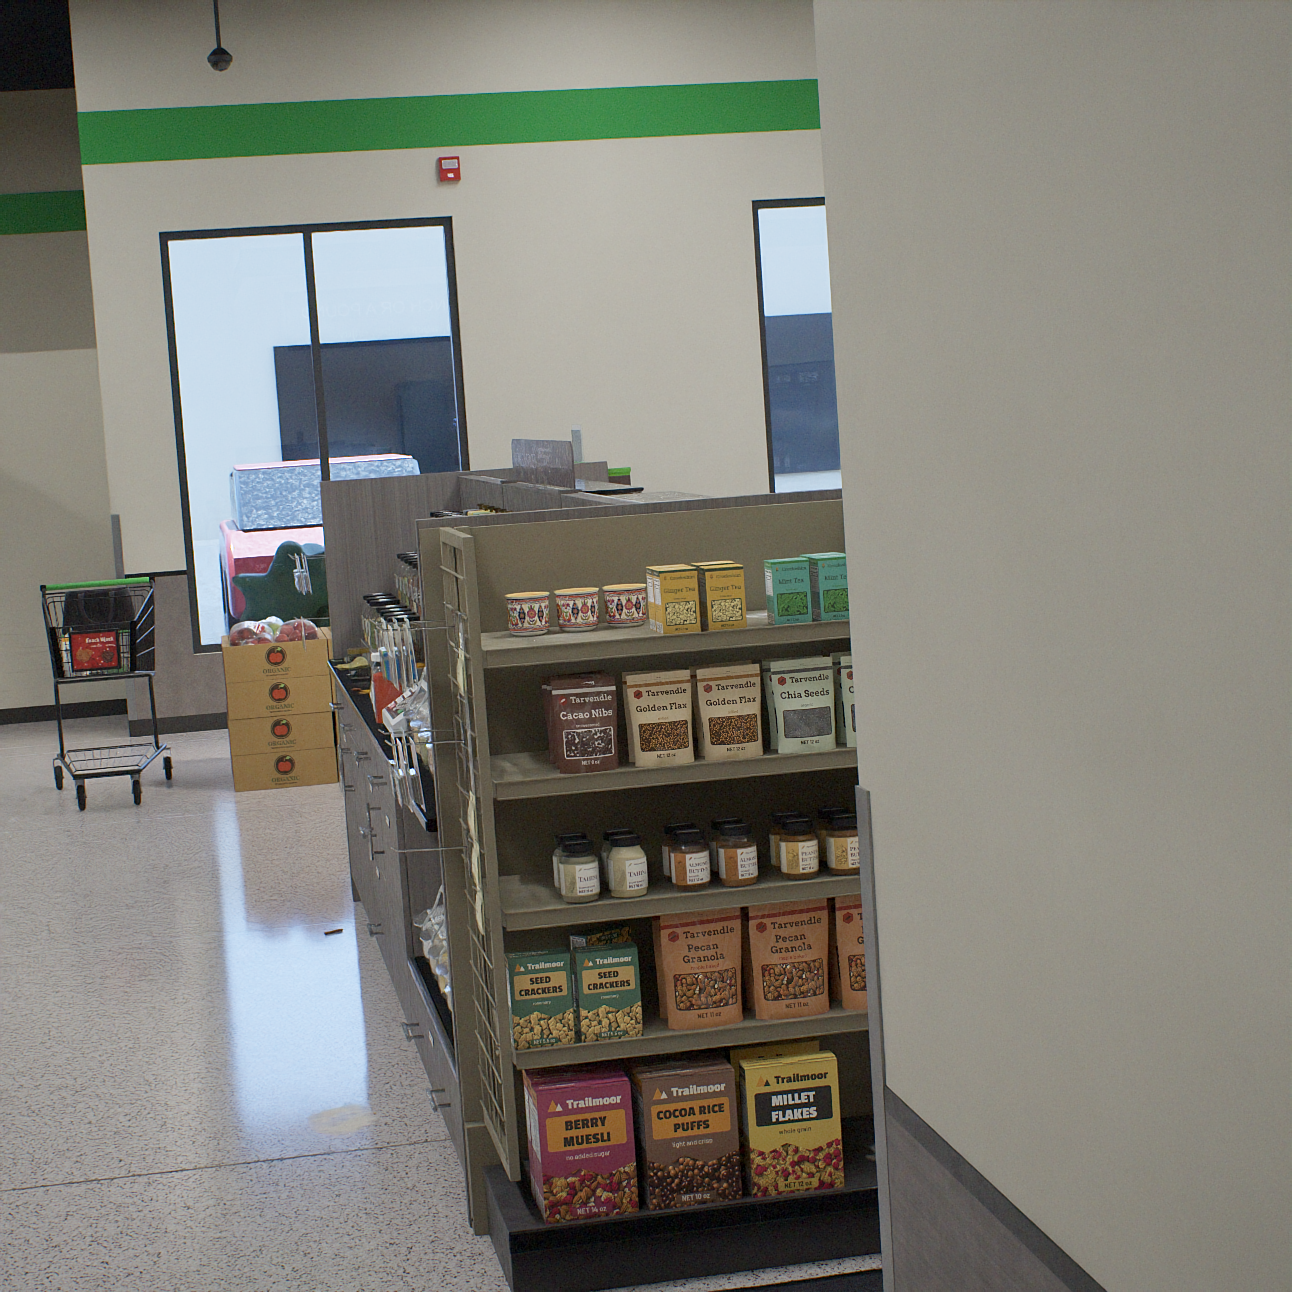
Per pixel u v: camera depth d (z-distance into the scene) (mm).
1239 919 1830
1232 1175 1881
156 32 13937
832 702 4944
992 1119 2476
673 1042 4896
